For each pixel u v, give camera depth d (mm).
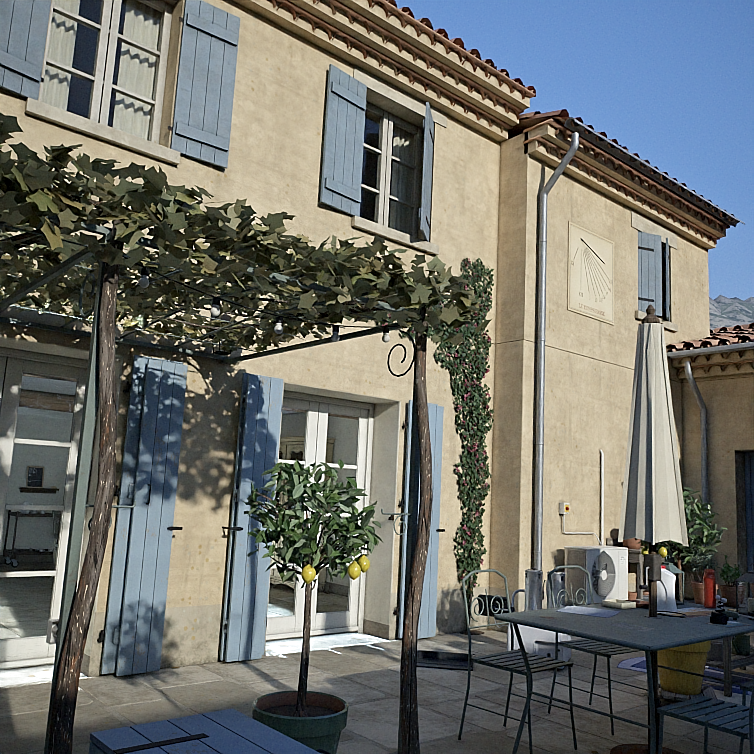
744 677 5882
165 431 5275
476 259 7920
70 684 2620
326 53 6779
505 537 7524
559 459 7924
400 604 6715
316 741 2874
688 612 4157
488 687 5189
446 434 7386
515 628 3737
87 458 2814
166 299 4411
